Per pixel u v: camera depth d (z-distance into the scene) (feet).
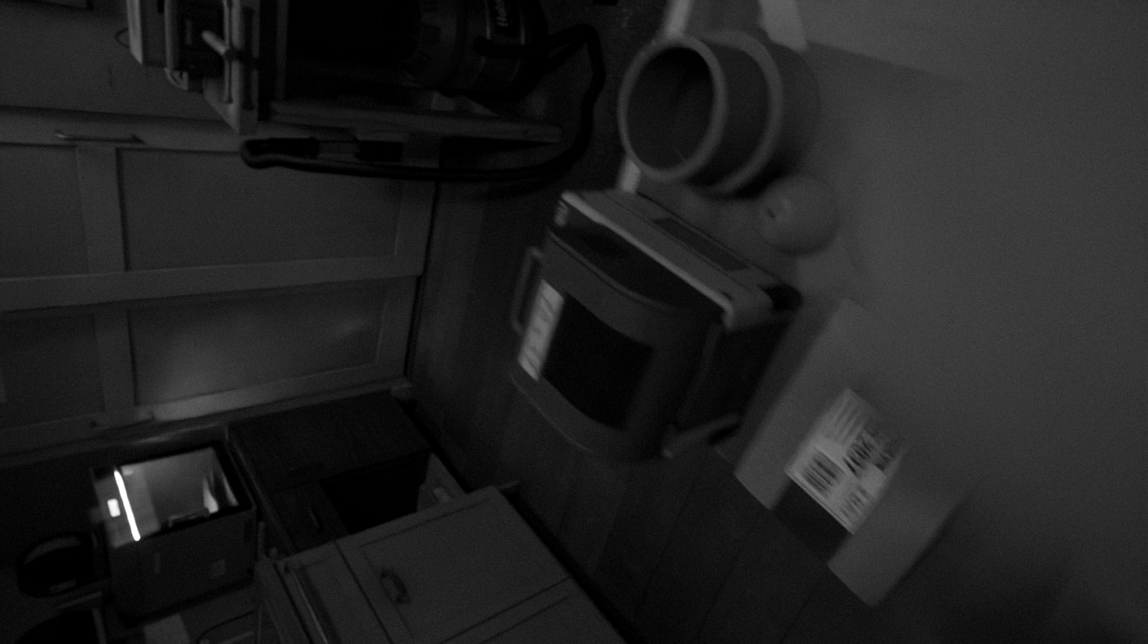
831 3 1.371
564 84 6.130
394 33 5.646
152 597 6.795
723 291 1.367
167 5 4.053
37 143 5.397
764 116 1.331
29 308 5.960
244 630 7.088
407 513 8.730
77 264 6.045
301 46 6.229
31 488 6.735
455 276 8.071
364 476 7.850
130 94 5.575
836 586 4.725
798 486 1.374
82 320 6.420
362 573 5.947
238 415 7.942
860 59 1.345
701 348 1.333
